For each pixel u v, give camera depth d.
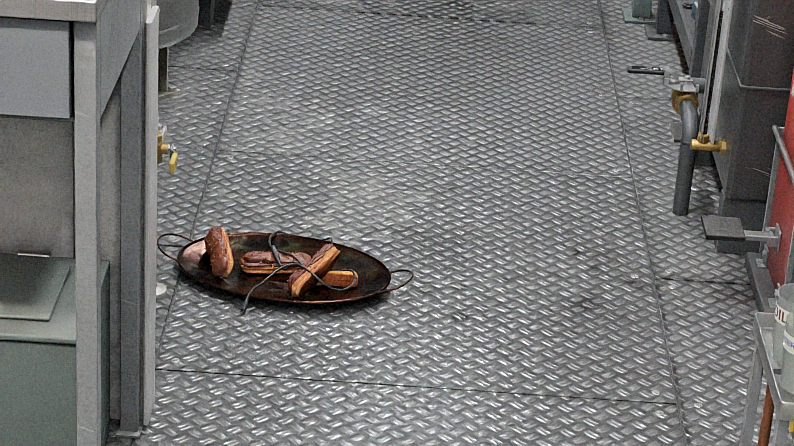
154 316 3.247
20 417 2.910
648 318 3.721
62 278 3.003
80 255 2.667
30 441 2.927
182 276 3.763
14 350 2.863
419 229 4.017
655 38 5.147
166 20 4.254
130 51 2.958
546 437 3.307
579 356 3.570
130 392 3.204
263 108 4.560
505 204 4.154
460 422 3.334
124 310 3.141
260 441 3.241
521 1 5.373
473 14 5.251
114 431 3.243
